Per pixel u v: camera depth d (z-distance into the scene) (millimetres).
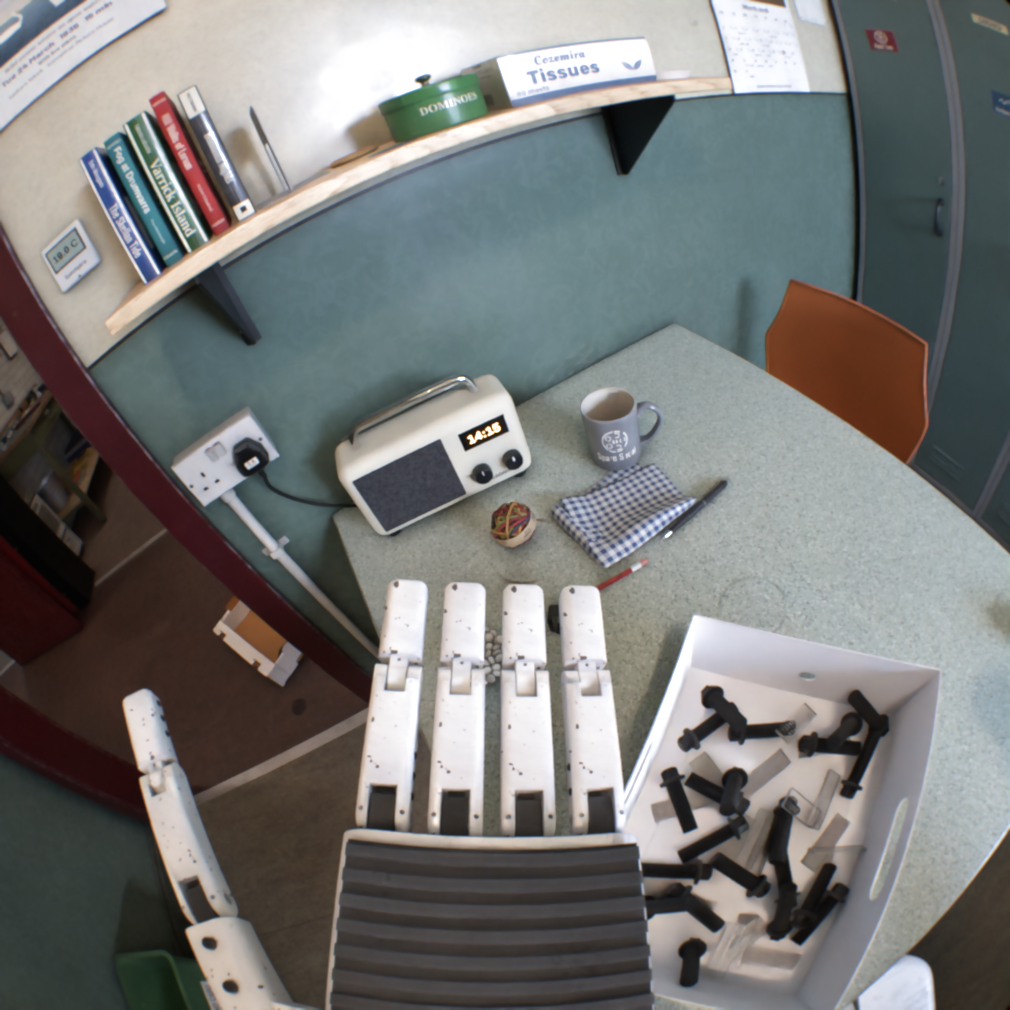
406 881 95
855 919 230
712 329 1016
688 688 495
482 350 810
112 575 2310
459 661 158
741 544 591
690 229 835
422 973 77
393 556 750
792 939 270
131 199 348
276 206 393
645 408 681
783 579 541
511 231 704
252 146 469
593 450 725
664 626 556
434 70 499
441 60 492
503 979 76
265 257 570
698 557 600
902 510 532
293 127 478
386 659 160
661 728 425
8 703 799
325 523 864
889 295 1059
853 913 241
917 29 371
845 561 524
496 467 737
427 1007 68
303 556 881
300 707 1463
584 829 119
